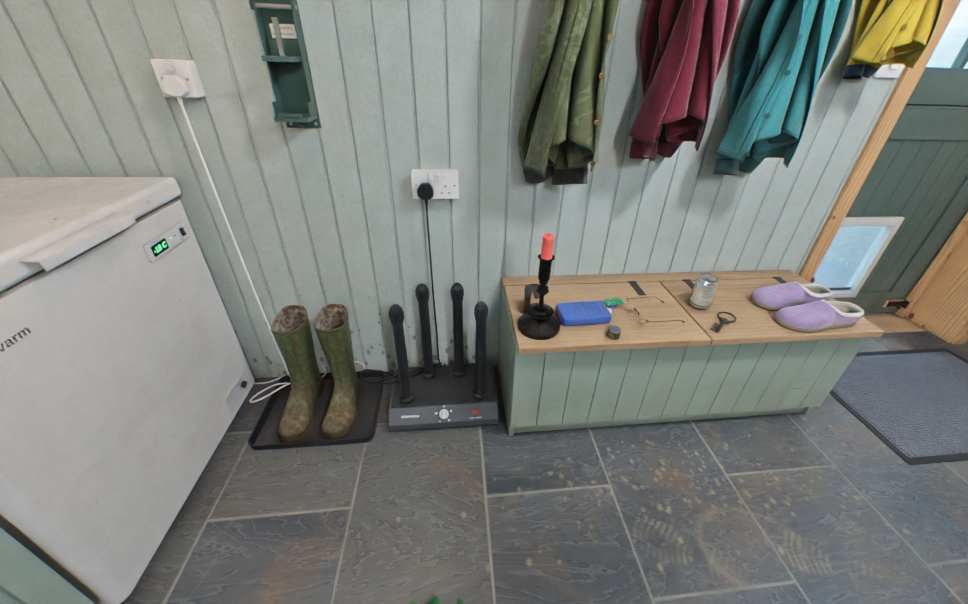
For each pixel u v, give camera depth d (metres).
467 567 1.022
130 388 0.930
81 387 0.809
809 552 1.081
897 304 2.082
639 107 1.178
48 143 1.061
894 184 1.720
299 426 1.321
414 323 1.515
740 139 1.113
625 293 1.368
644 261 1.477
